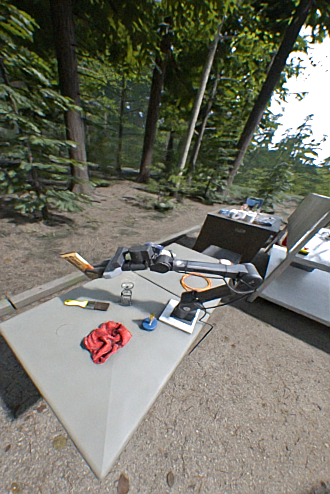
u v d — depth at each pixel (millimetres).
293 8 5315
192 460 756
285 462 790
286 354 1301
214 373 1103
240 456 787
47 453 718
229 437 840
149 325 646
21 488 636
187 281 977
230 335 1387
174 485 690
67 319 644
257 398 1009
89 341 555
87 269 579
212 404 952
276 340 1406
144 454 753
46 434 765
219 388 1028
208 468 742
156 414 880
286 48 5554
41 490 638
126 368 520
